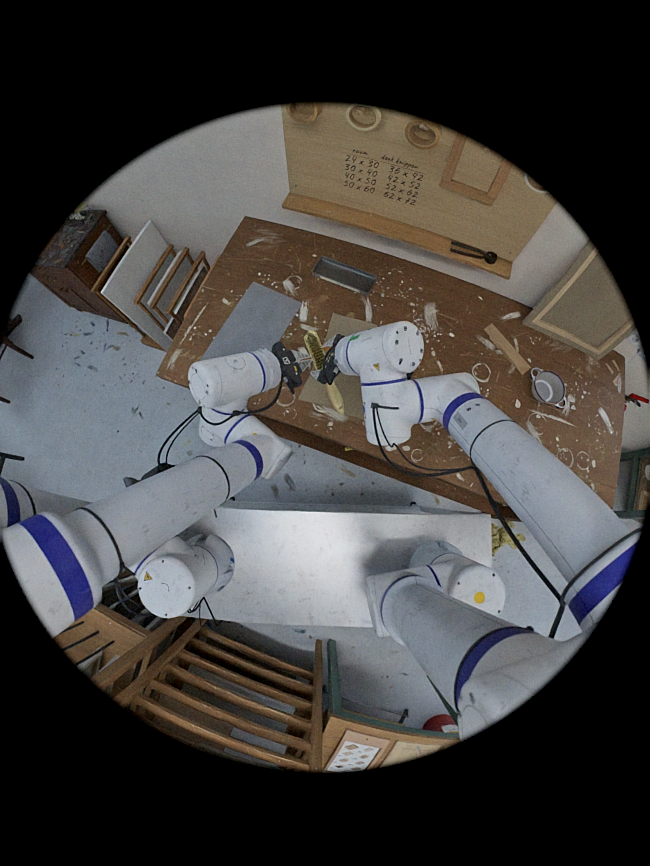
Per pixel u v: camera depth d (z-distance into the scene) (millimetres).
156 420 1967
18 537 232
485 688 186
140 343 2081
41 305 2179
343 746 952
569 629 1673
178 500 410
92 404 1994
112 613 1086
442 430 1046
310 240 1207
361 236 1160
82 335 2105
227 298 1153
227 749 973
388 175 852
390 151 768
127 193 1258
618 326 932
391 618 598
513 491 388
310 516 982
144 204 1325
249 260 1189
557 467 359
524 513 367
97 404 1993
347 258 1187
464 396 548
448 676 293
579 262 808
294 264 1183
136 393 2006
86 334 2105
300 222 1193
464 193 797
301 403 1068
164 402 1991
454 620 364
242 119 780
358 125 694
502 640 263
